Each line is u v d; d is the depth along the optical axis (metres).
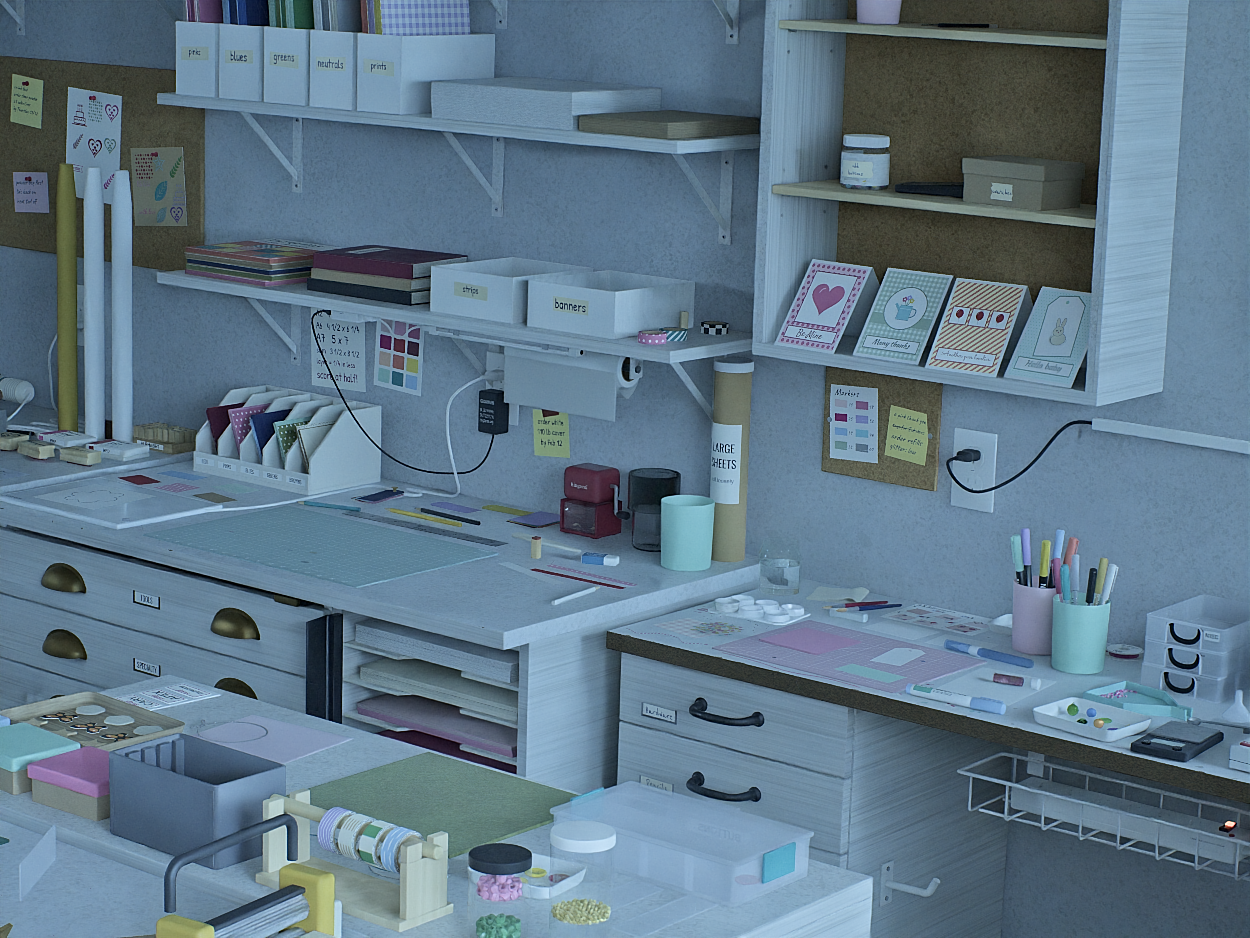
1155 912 3.832
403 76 4.219
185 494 4.497
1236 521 3.672
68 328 4.918
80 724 2.694
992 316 3.718
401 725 3.954
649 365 4.276
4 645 4.466
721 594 4.085
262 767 2.375
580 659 3.845
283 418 4.663
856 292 3.855
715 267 4.169
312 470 4.517
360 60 4.264
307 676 3.939
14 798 2.479
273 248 4.599
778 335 3.902
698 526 4.061
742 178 4.114
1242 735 3.394
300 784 2.547
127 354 4.835
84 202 4.832
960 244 3.881
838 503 4.083
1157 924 3.833
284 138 4.719
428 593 3.895
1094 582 3.615
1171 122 3.622
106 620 4.292
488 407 4.450
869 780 3.643
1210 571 3.707
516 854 2.145
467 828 2.428
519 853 2.147
